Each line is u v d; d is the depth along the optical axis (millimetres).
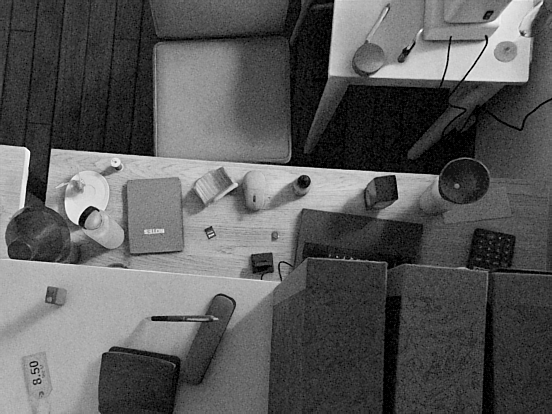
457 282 491
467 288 490
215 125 1835
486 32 1475
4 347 869
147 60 2357
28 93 2368
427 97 2277
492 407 483
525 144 1739
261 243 1501
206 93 1846
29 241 1093
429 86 1640
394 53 1529
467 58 1517
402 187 1498
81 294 872
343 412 484
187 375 806
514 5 1526
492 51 1515
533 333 483
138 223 1513
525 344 483
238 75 1840
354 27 1543
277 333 749
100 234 1328
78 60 2373
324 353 490
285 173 1519
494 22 1449
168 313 862
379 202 1393
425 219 1485
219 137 1824
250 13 1726
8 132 2354
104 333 863
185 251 1509
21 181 1430
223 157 1819
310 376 488
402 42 1531
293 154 2280
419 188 1495
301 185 1449
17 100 2367
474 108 1733
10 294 878
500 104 1932
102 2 2395
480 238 1457
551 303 485
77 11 2397
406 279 493
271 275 1490
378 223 1475
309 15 2341
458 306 489
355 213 1497
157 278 869
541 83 1689
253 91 1827
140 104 2338
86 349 862
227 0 1672
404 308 491
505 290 488
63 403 855
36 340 868
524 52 1510
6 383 863
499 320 486
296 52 2334
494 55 1514
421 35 1530
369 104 2287
